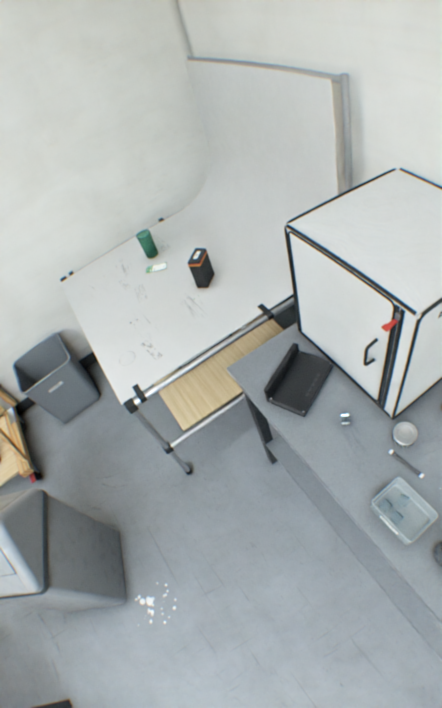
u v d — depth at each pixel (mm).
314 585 1512
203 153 1886
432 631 1124
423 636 1123
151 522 1807
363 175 1177
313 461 1021
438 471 930
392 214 863
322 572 1534
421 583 799
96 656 1498
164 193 1937
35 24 1060
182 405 1735
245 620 1489
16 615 1656
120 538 1791
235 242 1690
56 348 2155
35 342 2102
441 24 604
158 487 1899
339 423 1063
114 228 1921
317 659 1348
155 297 1609
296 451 1052
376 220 860
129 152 1677
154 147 1725
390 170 967
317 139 1114
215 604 1548
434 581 794
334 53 905
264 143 1371
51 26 1097
